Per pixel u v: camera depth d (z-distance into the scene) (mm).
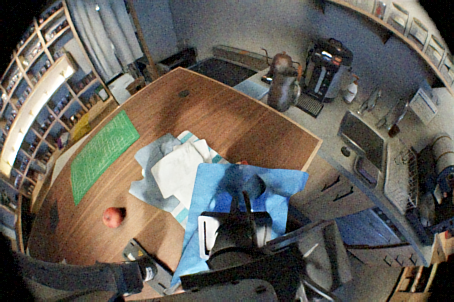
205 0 803
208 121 501
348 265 63
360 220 589
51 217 293
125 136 495
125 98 2357
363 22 299
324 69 471
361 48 428
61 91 742
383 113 554
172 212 346
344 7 293
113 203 359
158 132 492
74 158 471
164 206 342
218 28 1023
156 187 376
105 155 455
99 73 1037
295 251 79
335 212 728
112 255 273
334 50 412
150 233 318
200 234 175
